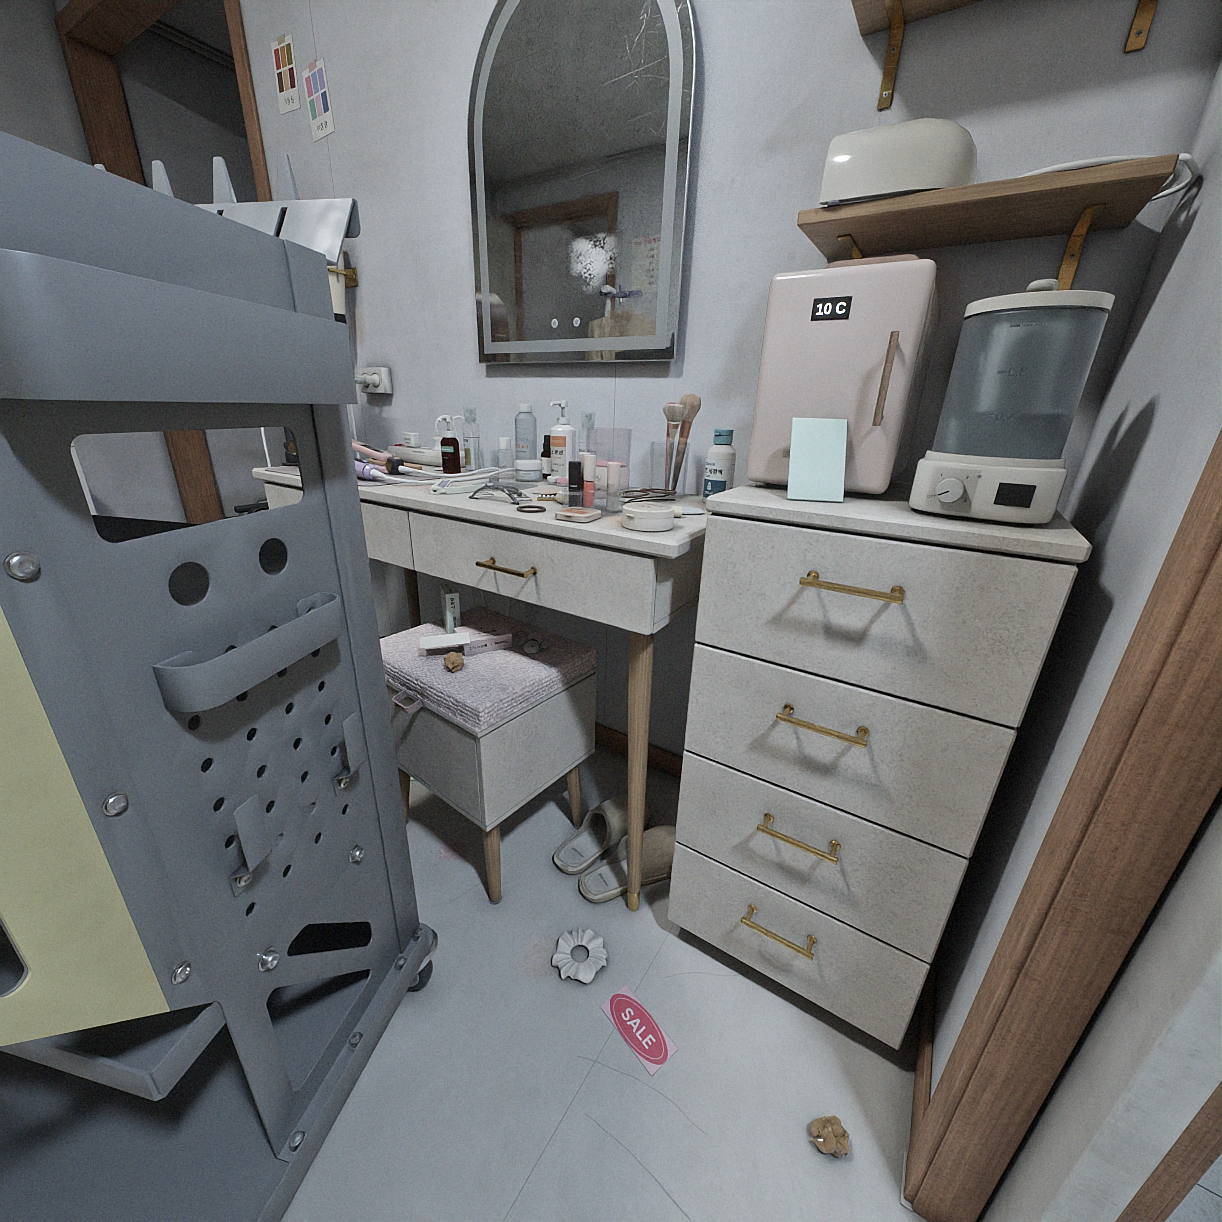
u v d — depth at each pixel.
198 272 0.389
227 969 0.480
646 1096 0.736
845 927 0.737
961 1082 0.555
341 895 0.633
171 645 0.398
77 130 2.027
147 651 0.381
